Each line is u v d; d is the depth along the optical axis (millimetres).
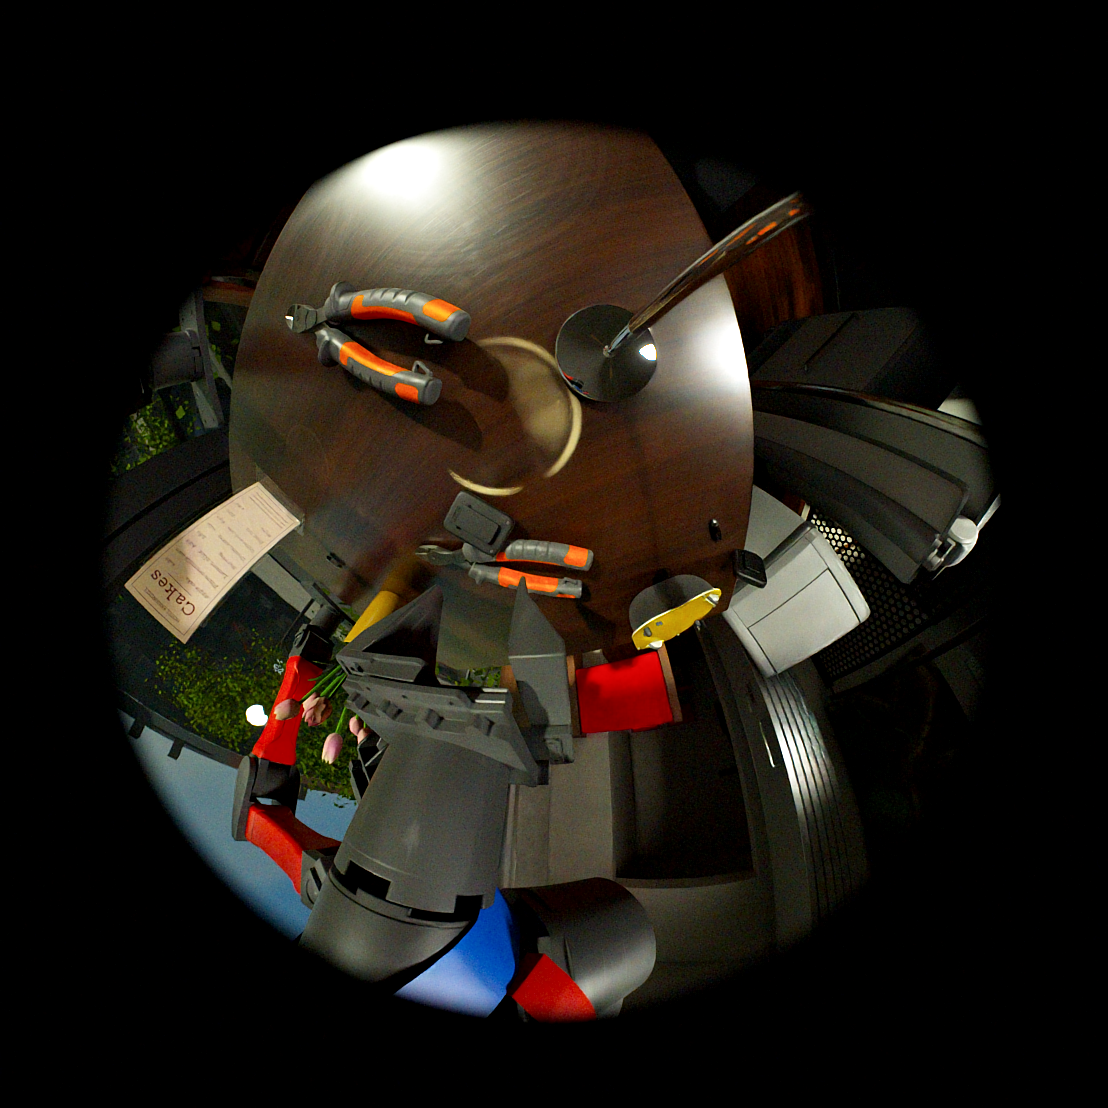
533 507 173
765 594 356
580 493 162
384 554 215
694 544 191
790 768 316
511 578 207
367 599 293
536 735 80
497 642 361
